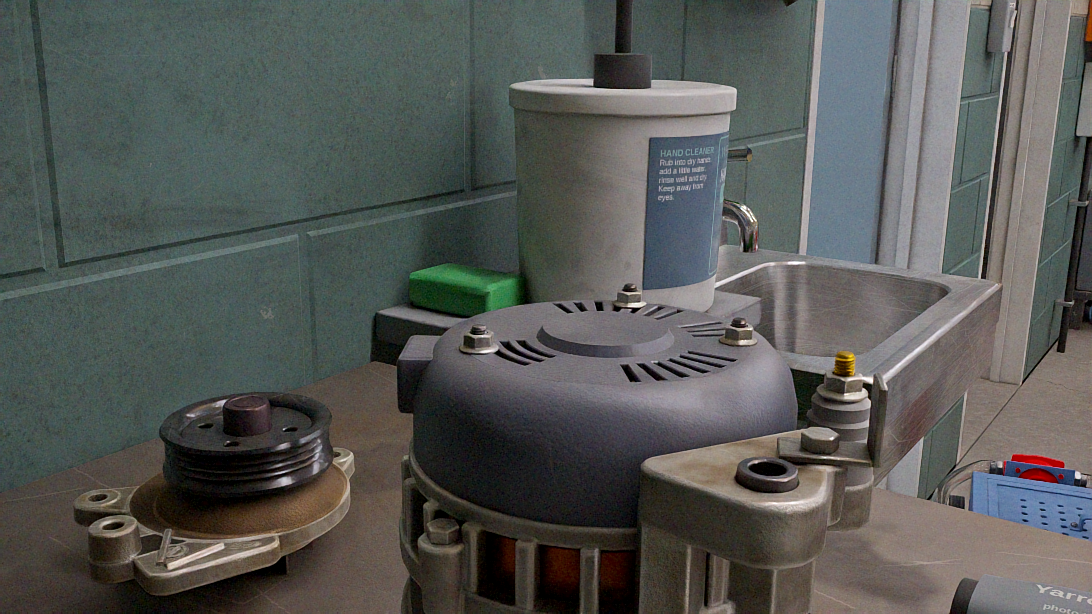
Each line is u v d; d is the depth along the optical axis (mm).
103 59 645
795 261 1305
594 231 822
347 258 844
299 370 819
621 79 851
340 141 818
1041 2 3261
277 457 468
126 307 684
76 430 668
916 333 1001
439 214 929
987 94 2541
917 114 2347
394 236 885
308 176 796
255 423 487
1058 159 3483
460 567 285
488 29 944
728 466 254
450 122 922
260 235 770
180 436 481
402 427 678
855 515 301
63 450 663
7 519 547
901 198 2405
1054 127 3329
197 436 485
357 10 811
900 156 2399
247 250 759
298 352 815
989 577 426
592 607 274
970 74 2370
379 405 717
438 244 934
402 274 900
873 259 2464
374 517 554
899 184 2413
